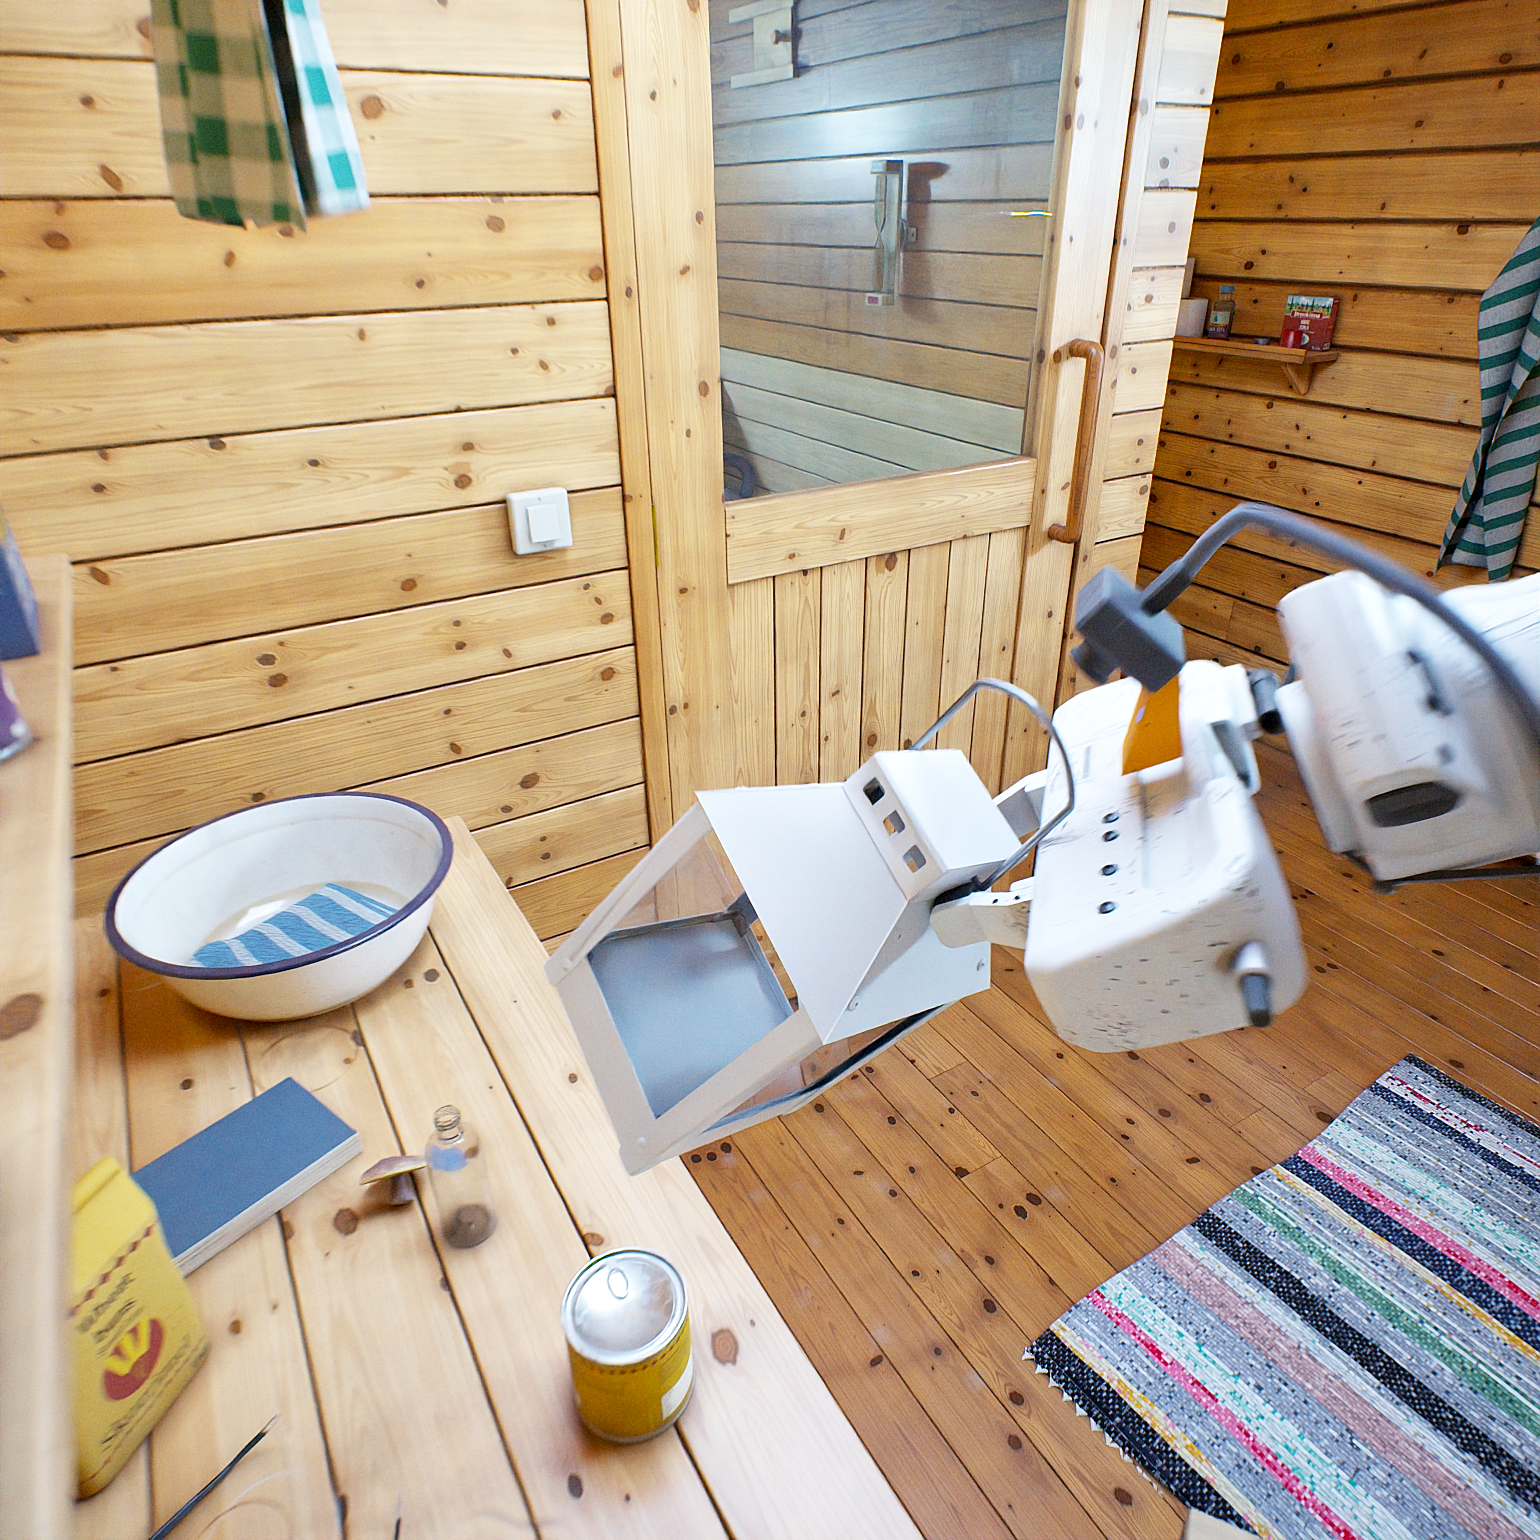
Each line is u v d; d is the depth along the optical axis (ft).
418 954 3.669
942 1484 4.310
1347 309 8.422
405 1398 2.303
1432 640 1.043
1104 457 6.305
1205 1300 4.997
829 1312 4.983
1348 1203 5.468
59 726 2.242
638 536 4.938
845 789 1.344
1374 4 7.708
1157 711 1.169
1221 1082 6.247
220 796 4.449
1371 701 0.920
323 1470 2.173
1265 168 8.710
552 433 4.552
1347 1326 4.874
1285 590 9.520
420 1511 2.103
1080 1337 4.842
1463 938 7.427
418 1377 2.344
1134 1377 4.675
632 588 5.038
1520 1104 6.071
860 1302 5.027
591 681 5.145
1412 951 7.308
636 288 4.468
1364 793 0.927
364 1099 3.076
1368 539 8.743
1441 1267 5.136
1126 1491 4.279
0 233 3.374
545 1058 3.215
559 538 4.645
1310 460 9.065
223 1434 2.240
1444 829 1.020
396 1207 2.743
